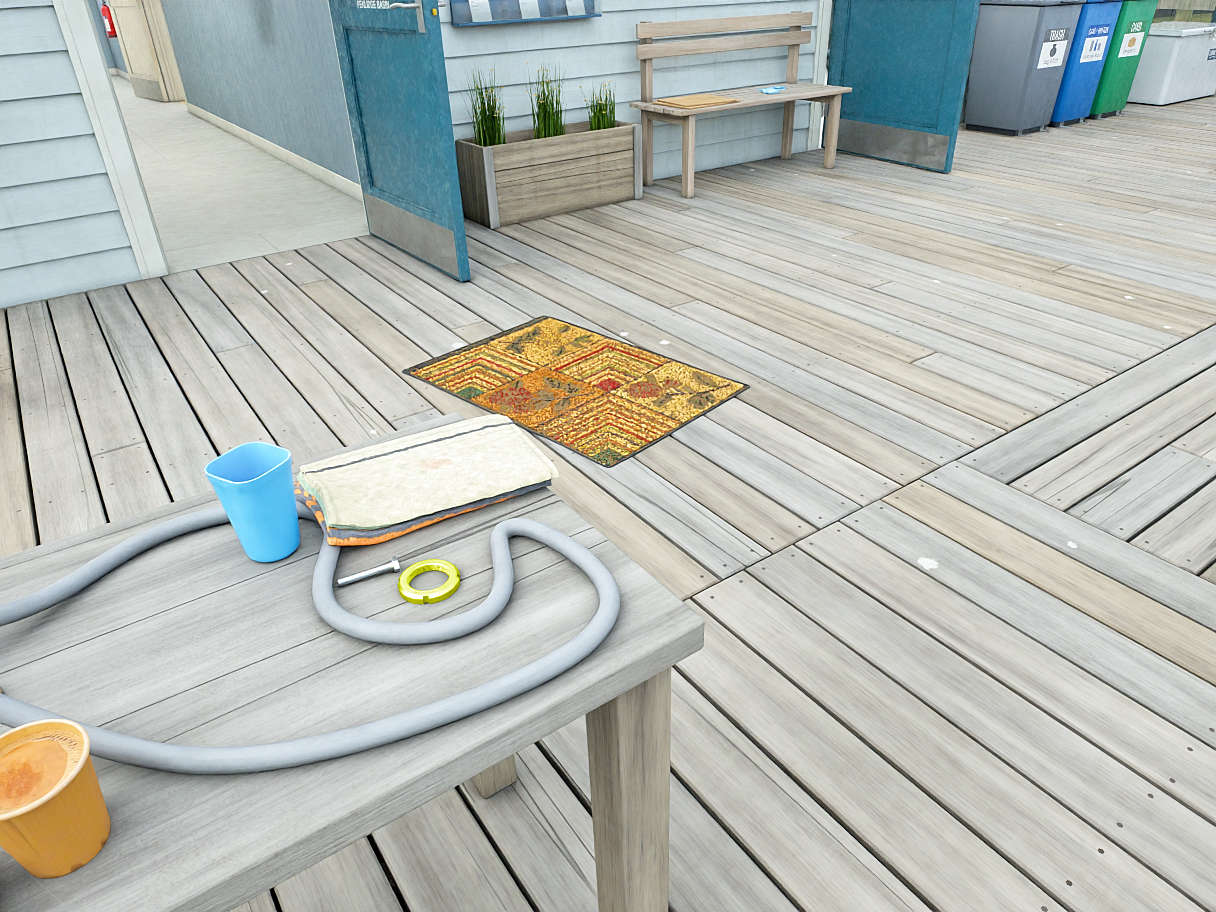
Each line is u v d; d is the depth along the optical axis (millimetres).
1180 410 2255
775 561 1737
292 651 669
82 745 505
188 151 6109
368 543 781
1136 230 3731
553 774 1293
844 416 2279
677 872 1147
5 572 768
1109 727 1338
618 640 670
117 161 3261
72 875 503
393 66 3192
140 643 681
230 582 747
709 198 4418
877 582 1669
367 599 722
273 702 622
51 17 2974
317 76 4541
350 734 573
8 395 2542
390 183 3596
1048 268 3307
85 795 495
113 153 3242
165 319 3074
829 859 1156
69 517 1949
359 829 552
